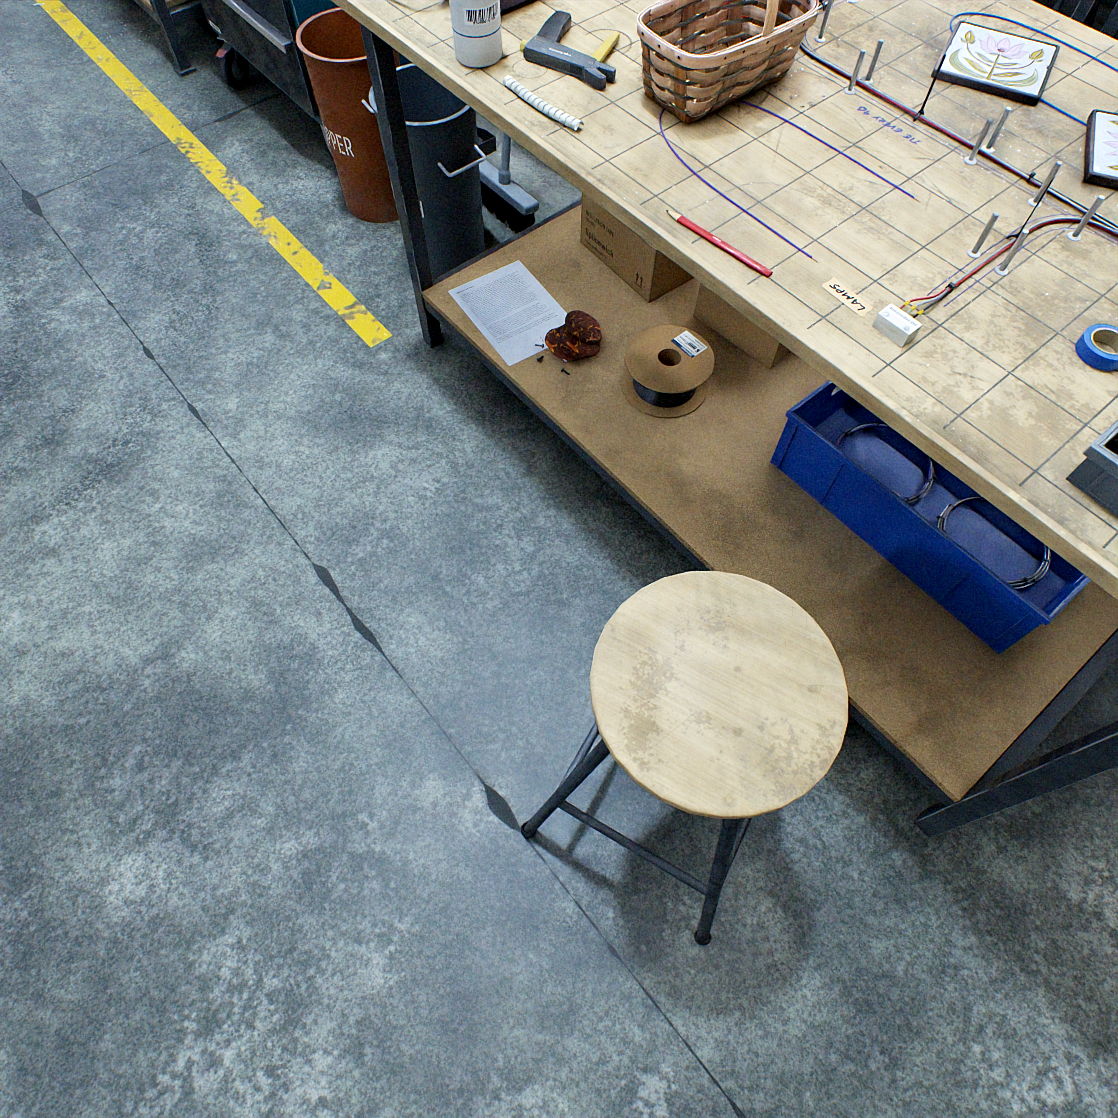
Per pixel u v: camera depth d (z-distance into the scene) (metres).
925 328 0.939
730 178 1.076
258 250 2.287
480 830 1.496
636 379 1.674
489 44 1.176
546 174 2.463
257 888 1.444
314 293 2.201
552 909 1.429
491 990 1.365
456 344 2.109
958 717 1.405
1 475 1.894
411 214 1.741
